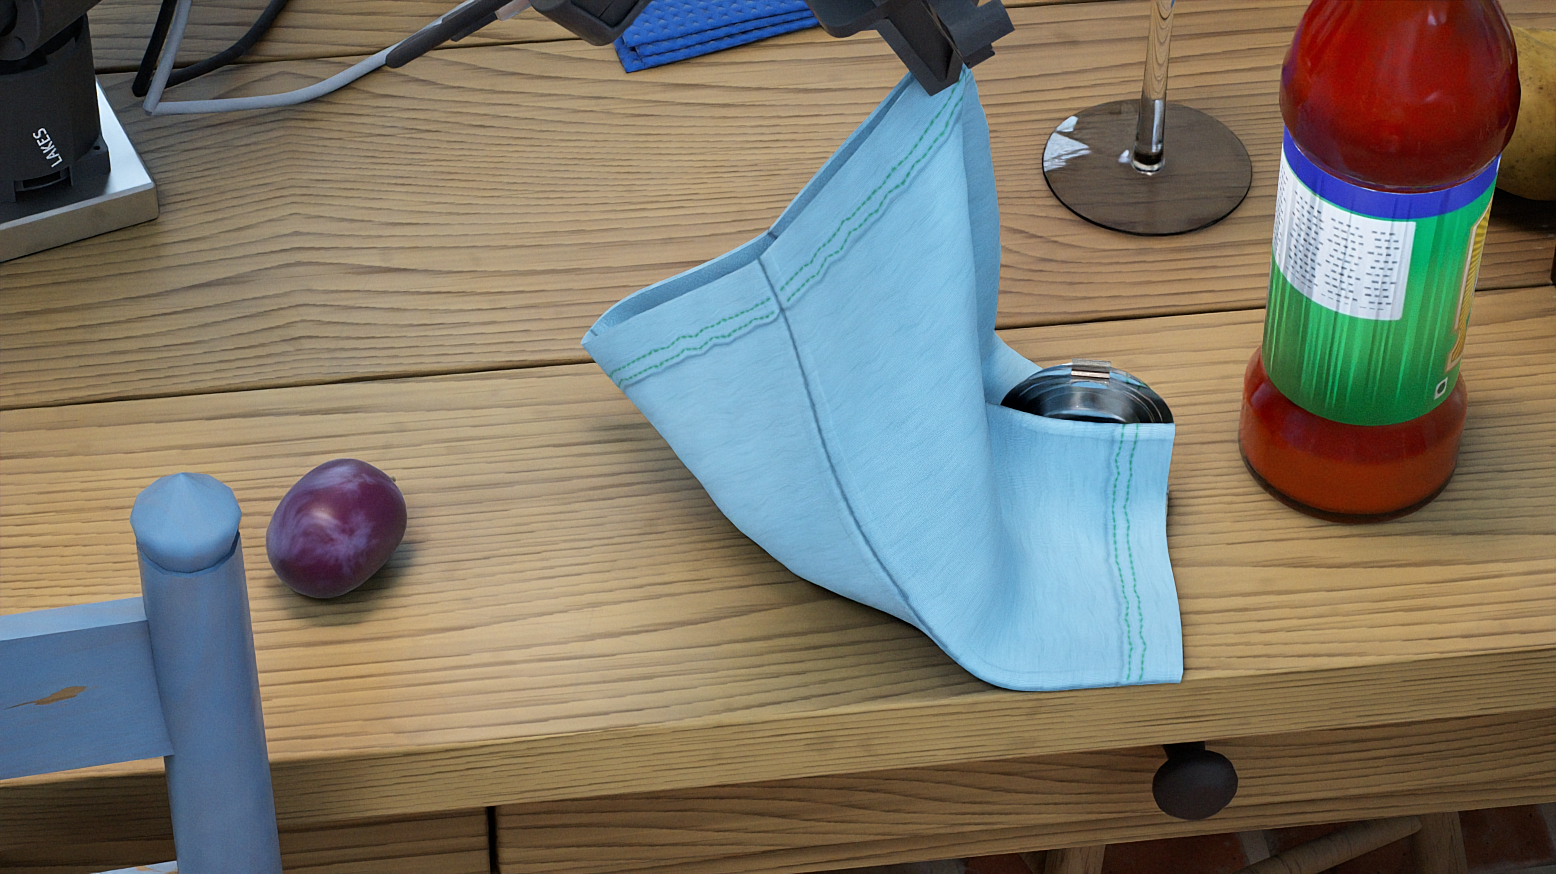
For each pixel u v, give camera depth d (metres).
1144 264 1.586
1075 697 1.436
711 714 1.422
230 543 1.231
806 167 1.623
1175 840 2.385
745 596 1.461
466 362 1.543
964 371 1.382
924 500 1.395
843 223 1.386
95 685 1.276
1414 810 1.603
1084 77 1.664
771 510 1.431
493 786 1.428
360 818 1.527
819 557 1.423
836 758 1.441
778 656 1.441
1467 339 1.560
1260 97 1.657
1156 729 1.453
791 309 1.411
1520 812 2.403
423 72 1.660
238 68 1.661
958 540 1.402
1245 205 1.611
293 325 1.555
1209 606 1.461
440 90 1.653
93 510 1.486
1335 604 1.462
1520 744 1.579
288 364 1.540
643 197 1.609
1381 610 1.461
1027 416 1.460
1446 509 1.496
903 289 1.375
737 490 1.442
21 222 1.568
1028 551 1.465
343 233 1.592
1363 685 1.452
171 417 1.520
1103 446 1.460
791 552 1.432
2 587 1.458
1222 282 1.580
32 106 1.546
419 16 1.685
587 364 1.543
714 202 1.608
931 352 1.378
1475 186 1.394
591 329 1.494
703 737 1.425
